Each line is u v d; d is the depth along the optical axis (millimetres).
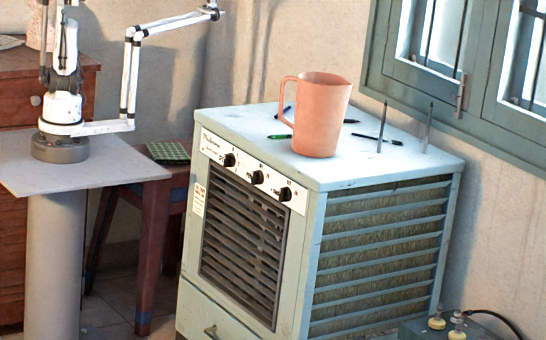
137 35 3166
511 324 3074
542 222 2978
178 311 3436
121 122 3254
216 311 3265
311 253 2900
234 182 3143
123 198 3846
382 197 3001
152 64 4069
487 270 3158
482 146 3116
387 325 3178
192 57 4154
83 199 3241
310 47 3686
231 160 3118
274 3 3815
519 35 3005
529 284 3036
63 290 3283
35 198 3199
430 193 3098
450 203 3129
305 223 2899
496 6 3033
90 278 4012
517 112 3018
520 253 3052
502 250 3104
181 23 3252
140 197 3779
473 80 3132
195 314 3359
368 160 3017
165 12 4028
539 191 2976
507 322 3078
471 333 3017
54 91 3129
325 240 2936
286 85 3810
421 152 3126
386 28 3390
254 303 3131
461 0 3161
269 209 3062
